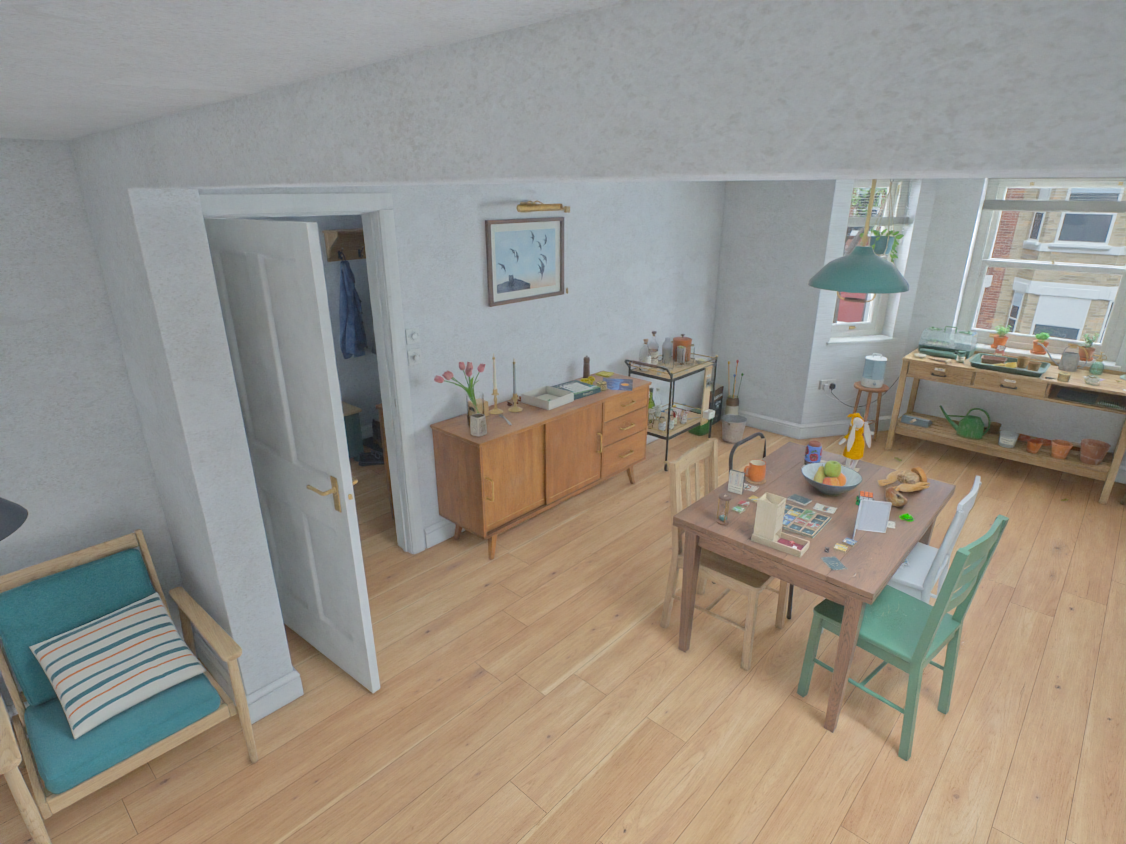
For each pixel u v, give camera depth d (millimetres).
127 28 707
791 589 3201
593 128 683
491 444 3522
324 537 2659
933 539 3982
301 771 2399
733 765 2420
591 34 654
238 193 2640
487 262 3702
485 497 3592
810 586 2462
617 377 4602
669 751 2482
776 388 5627
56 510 2440
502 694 2768
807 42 517
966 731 2564
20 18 661
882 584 2297
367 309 5304
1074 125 419
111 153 1888
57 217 2226
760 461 3095
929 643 2251
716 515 2769
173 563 2816
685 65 593
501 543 3956
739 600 3398
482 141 804
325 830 2176
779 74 538
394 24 701
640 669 2910
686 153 617
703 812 2237
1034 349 4909
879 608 2602
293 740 2536
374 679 2749
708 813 2233
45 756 2003
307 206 2847
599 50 652
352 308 5029
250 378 2678
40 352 2284
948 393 5399
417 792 2315
